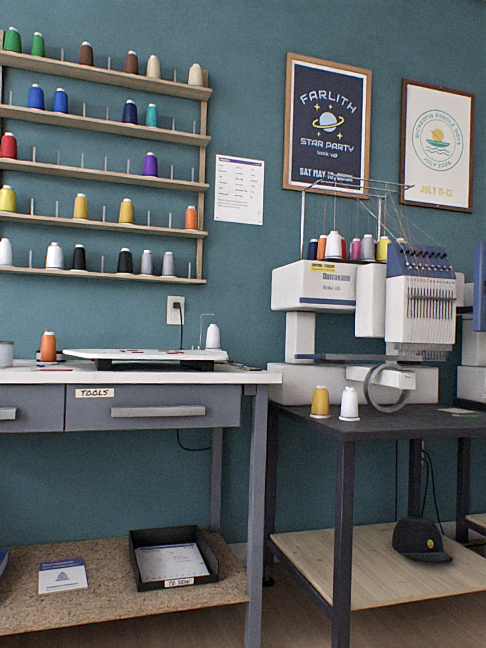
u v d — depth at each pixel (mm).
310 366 1940
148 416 1425
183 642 1614
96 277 1933
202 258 2114
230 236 2152
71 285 1954
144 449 2039
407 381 1647
